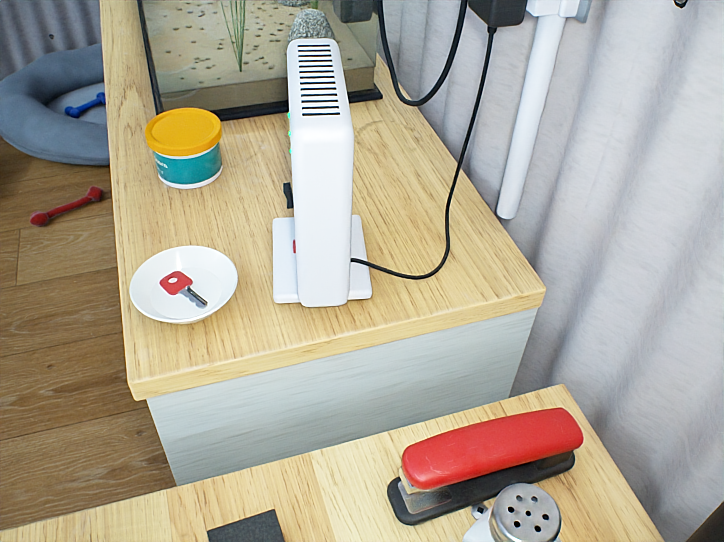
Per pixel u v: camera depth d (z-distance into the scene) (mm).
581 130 503
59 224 1791
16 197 1869
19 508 1209
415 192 643
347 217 449
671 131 414
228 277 532
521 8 467
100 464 1283
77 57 2169
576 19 498
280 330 511
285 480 485
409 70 846
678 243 449
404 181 655
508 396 673
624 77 456
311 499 475
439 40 741
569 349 585
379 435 515
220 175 652
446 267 568
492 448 446
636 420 513
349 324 518
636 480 549
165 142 605
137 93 761
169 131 618
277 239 569
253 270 557
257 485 481
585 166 516
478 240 595
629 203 466
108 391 1407
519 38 584
